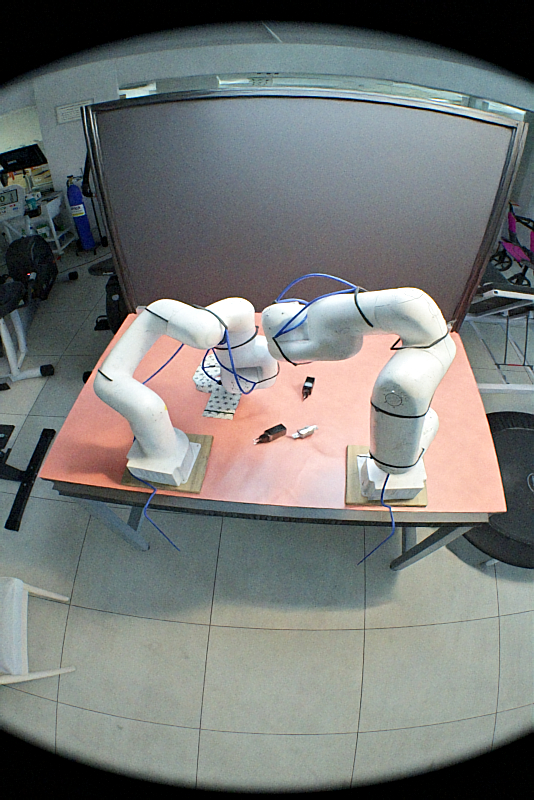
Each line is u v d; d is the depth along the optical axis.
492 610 1.410
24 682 1.123
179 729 1.051
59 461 0.969
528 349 2.631
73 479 0.934
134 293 1.345
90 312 2.903
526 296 1.466
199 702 1.159
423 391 0.516
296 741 1.020
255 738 1.033
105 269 1.868
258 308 1.375
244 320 0.778
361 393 1.133
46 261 2.609
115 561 1.613
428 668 1.244
